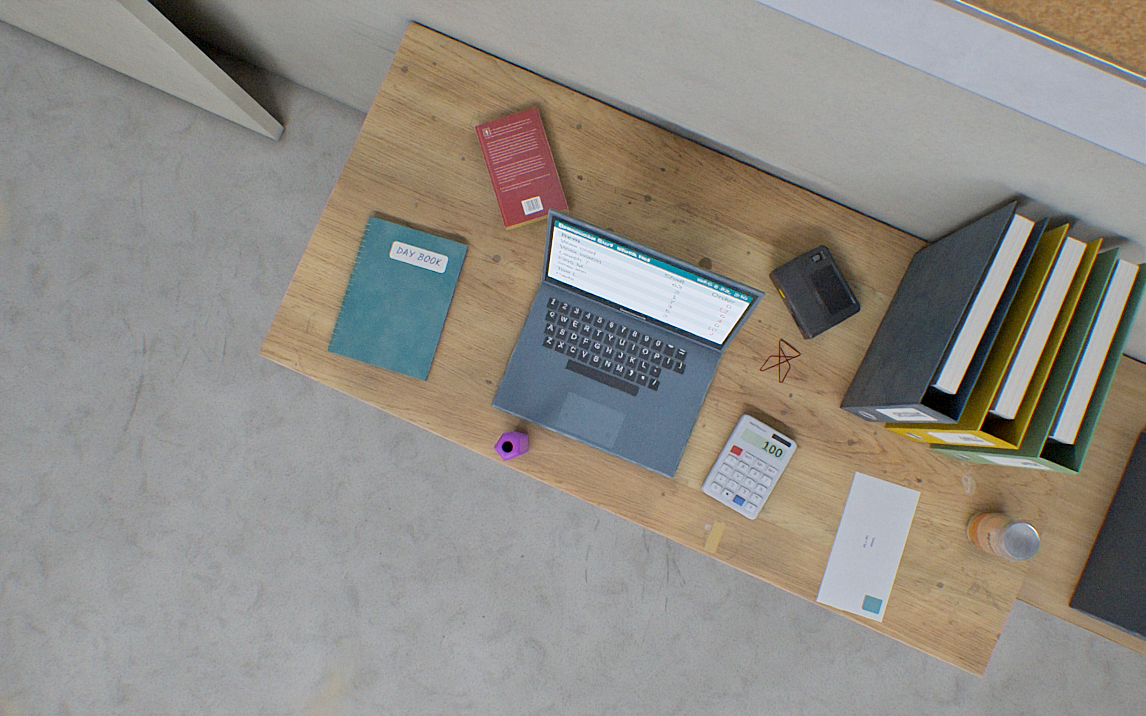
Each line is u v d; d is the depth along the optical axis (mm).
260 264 2087
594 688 2019
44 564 2058
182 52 1603
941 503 1287
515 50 1284
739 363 1304
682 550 2032
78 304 2090
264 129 2008
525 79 1333
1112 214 984
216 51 2117
